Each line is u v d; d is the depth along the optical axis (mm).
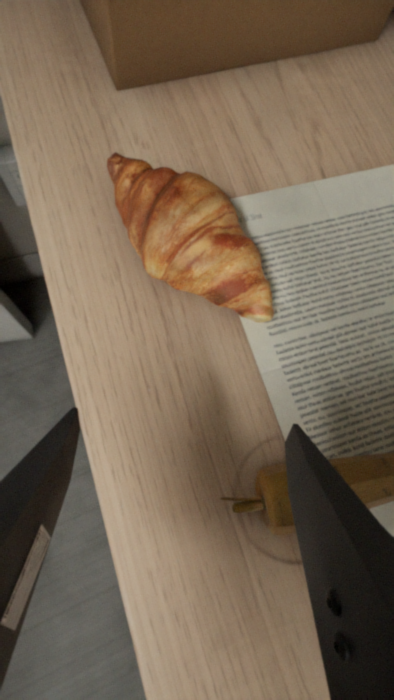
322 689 189
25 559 91
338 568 93
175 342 231
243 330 237
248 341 235
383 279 255
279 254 252
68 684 921
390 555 86
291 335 237
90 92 276
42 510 96
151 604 192
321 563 101
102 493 204
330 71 304
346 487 101
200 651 189
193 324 235
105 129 268
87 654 941
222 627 193
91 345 225
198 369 228
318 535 102
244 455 217
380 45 317
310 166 276
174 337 232
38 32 287
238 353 233
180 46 264
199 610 194
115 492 205
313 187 270
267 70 298
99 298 234
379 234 264
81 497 1035
